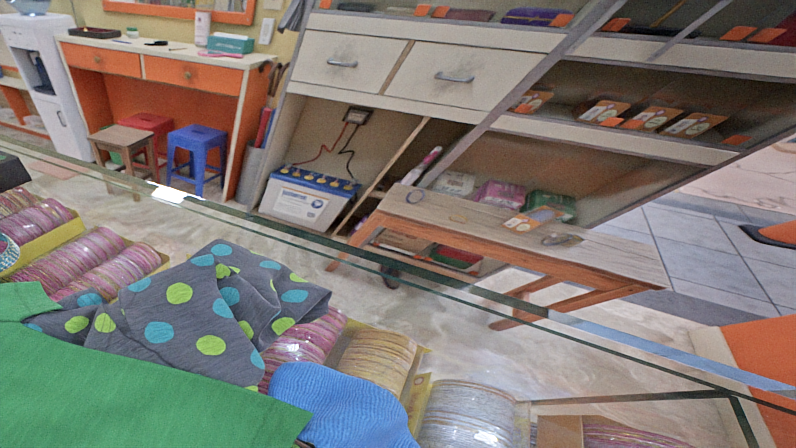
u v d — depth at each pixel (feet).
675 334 4.229
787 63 2.032
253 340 0.545
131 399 0.487
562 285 4.843
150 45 4.426
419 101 3.182
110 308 0.561
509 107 2.874
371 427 0.422
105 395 0.484
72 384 0.504
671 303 4.633
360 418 0.428
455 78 2.817
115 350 0.529
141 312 0.534
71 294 0.659
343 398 0.493
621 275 2.836
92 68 5.070
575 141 2.843
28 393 0.487
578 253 3.030
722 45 2.097
